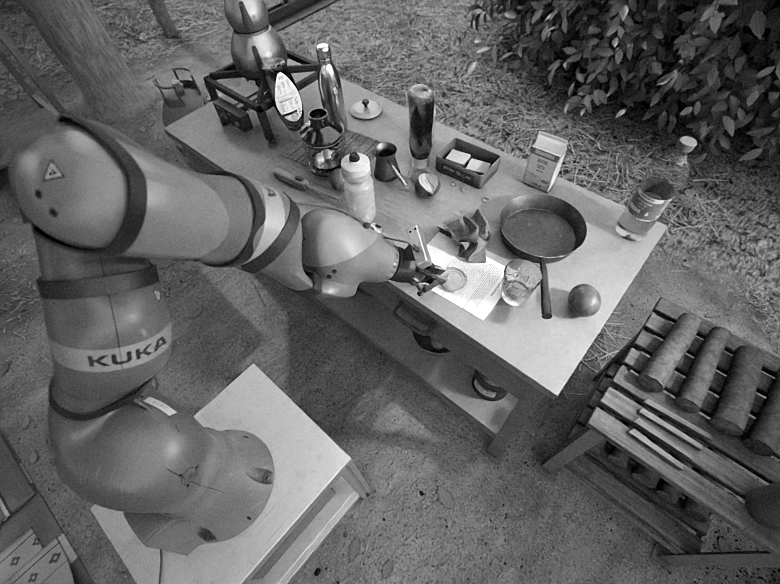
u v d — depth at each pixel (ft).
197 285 6.455
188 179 1.508
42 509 4.746
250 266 1.952
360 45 10.462
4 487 4.861
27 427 5.297
